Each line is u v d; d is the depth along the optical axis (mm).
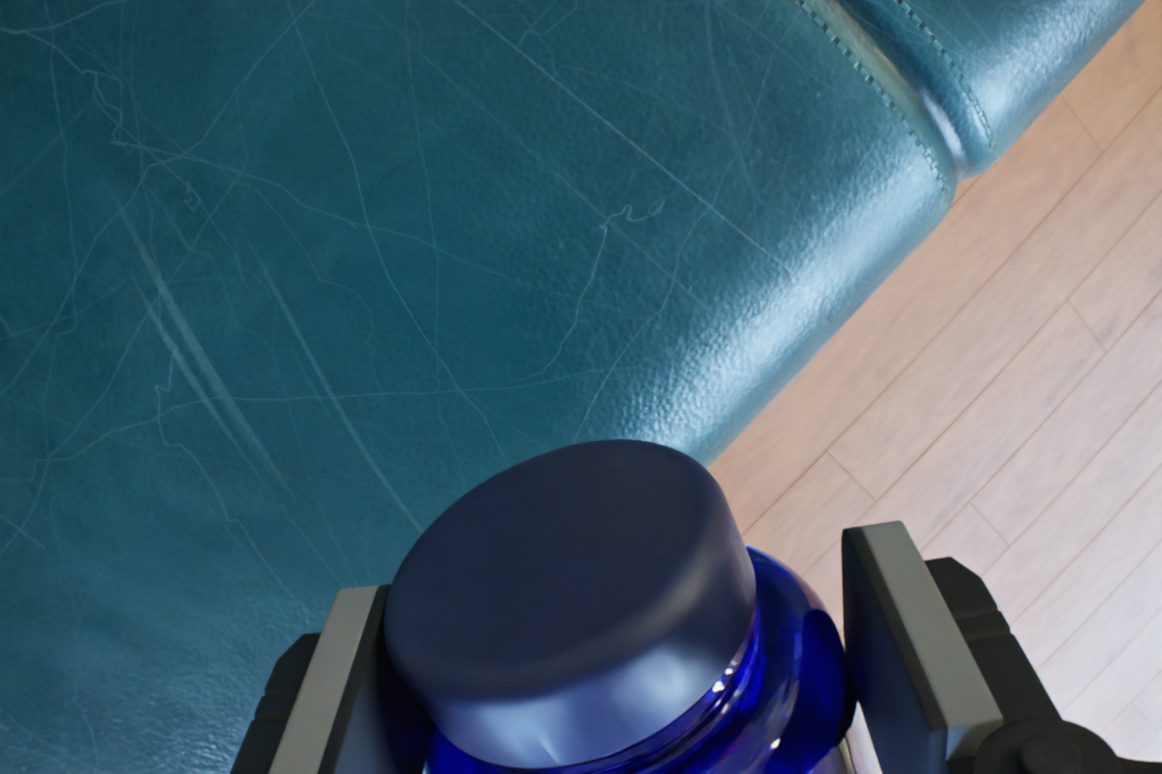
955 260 828
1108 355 876
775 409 842
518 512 112
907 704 87
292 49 245
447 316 269
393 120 253
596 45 255
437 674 95
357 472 277
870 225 285
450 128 256
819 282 288
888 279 824
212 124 247
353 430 274
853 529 110
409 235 262
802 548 882
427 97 253
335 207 257
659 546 98
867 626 103
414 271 264
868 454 866
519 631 95
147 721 291
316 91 248
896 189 281
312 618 288
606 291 273
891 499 882
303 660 109
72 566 273
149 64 240
